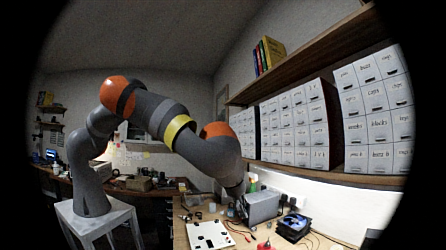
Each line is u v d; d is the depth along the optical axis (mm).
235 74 1302
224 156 293
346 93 224
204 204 744
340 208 286
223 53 1558
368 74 157
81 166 347
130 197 1428
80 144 357
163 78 1866
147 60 1575
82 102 1313
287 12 559
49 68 847
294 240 310
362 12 111
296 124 394
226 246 349
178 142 306
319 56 351
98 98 1440
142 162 1593
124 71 1642
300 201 452
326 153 276
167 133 316
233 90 1336
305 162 343
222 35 1225
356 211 218
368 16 108
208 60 1718
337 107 326
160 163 1685
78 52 936
